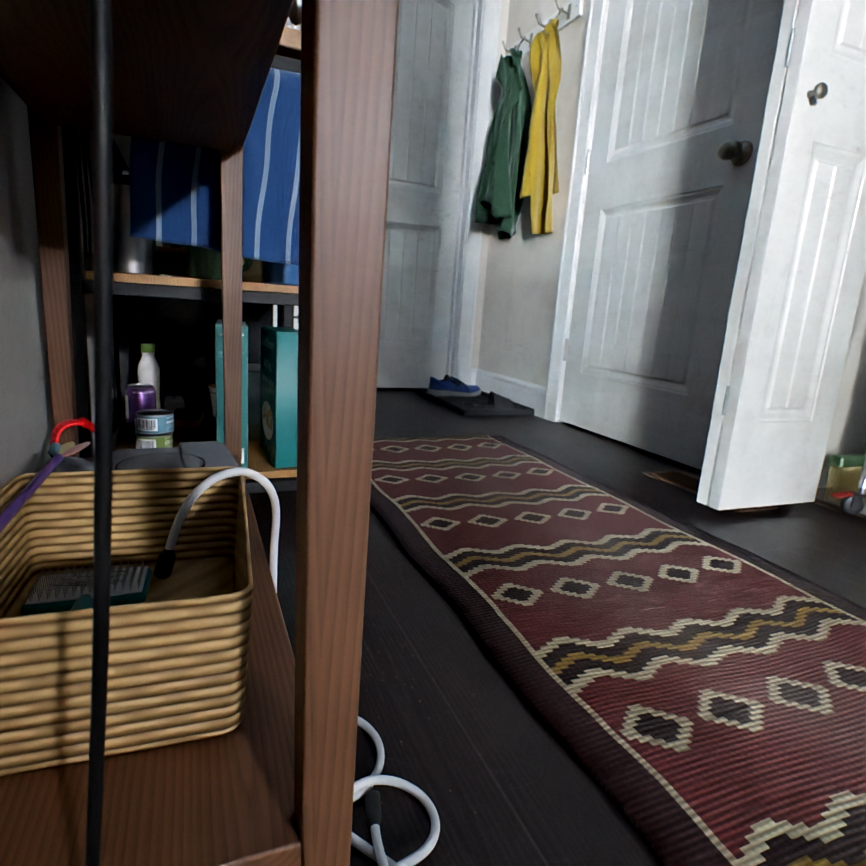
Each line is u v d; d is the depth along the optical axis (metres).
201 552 0.559
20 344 0.796
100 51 0.148
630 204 1.972
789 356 1.307
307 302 0.227
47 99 0.654
